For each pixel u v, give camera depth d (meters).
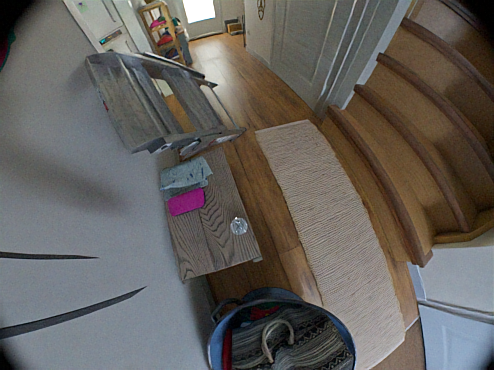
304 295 0.590
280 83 1.157
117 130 0.259
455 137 0.287
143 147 0.307
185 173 0.494
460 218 0.288
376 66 0.434
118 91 0.278
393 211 0.560
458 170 0.328
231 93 1.117
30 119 0.080
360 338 0.462
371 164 0.624
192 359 0.270
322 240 0.668
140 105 0.341
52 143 0.130
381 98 0.512
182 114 1.055
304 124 0.934
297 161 0.828
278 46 0.925
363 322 0.494
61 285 0.100
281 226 0.715
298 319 0.386
